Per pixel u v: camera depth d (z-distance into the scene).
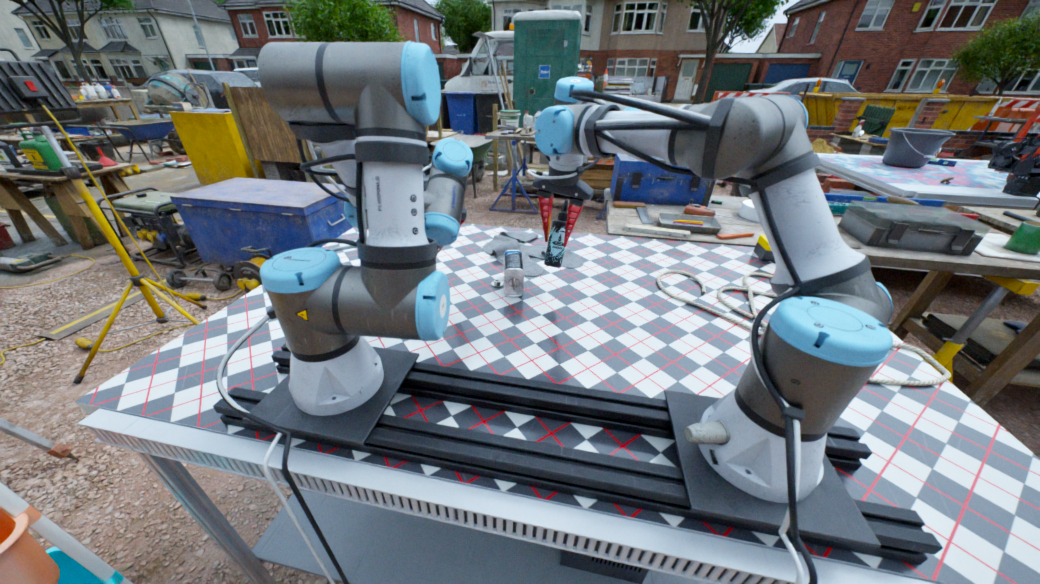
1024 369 1.553
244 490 1.319
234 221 2.474
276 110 0.377
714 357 0.674
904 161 2.640
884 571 0.385
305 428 0.475
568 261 1.015
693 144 0.371
